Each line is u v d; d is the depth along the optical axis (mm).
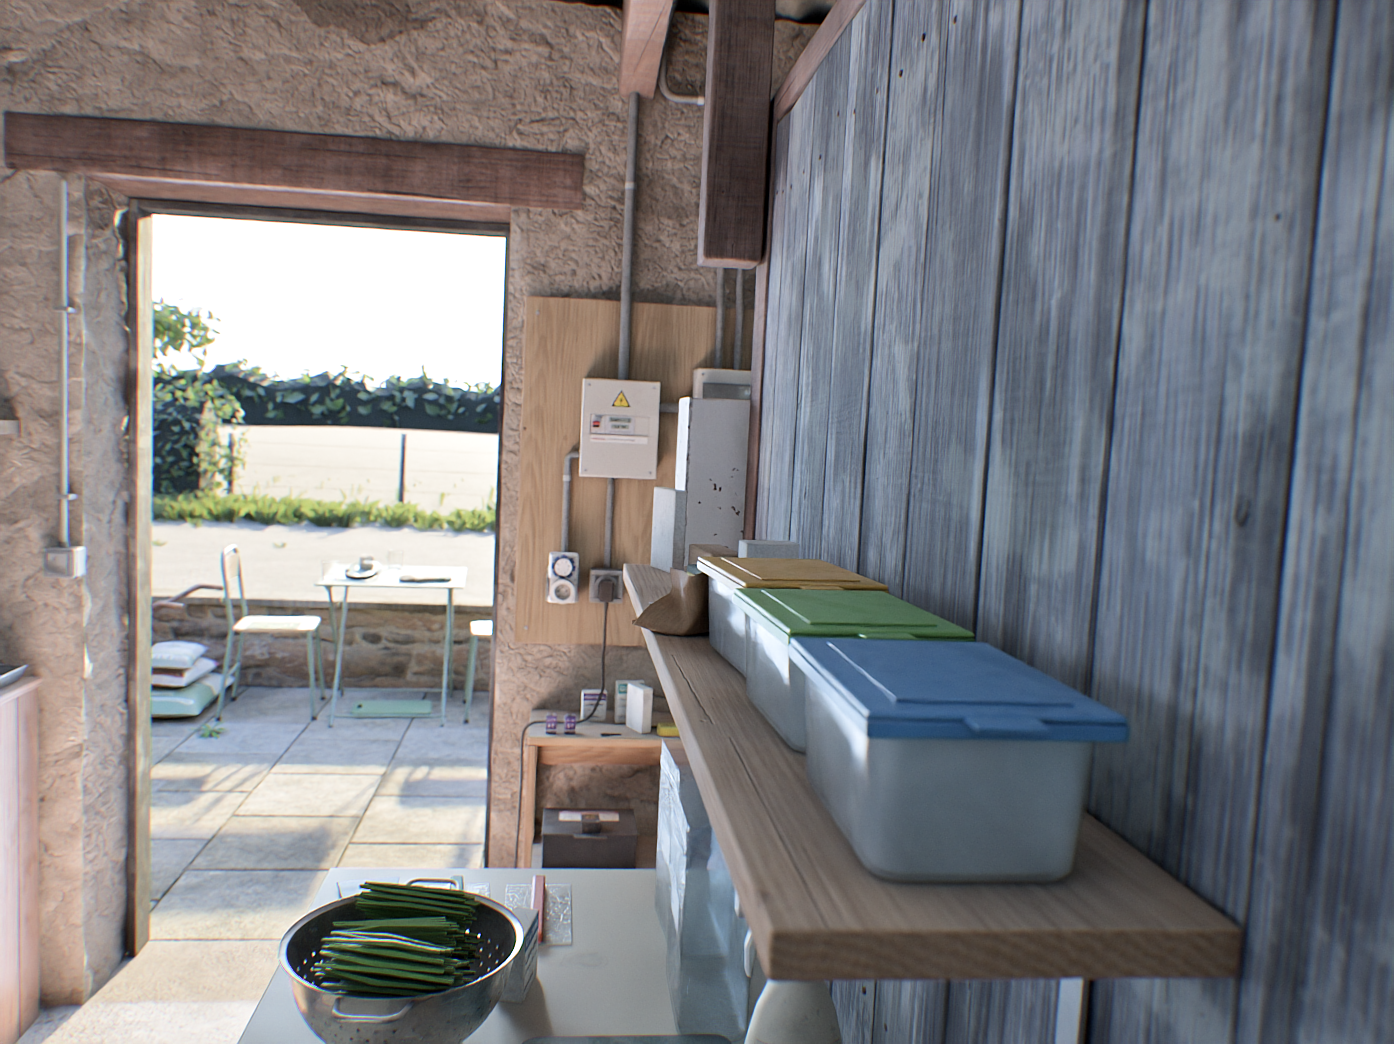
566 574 2697
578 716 2791
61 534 2645
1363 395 395
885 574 971
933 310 867
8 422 2579
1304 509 424
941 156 862
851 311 1119
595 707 2730
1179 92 526
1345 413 404
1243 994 450
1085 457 607
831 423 1185
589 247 2738
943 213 853
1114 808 561
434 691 5958
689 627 998
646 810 2907
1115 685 565
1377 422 388
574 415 2754
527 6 2674
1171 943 444
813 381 1283
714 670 875
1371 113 396
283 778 4569
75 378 2644
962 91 821
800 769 629
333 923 1091
